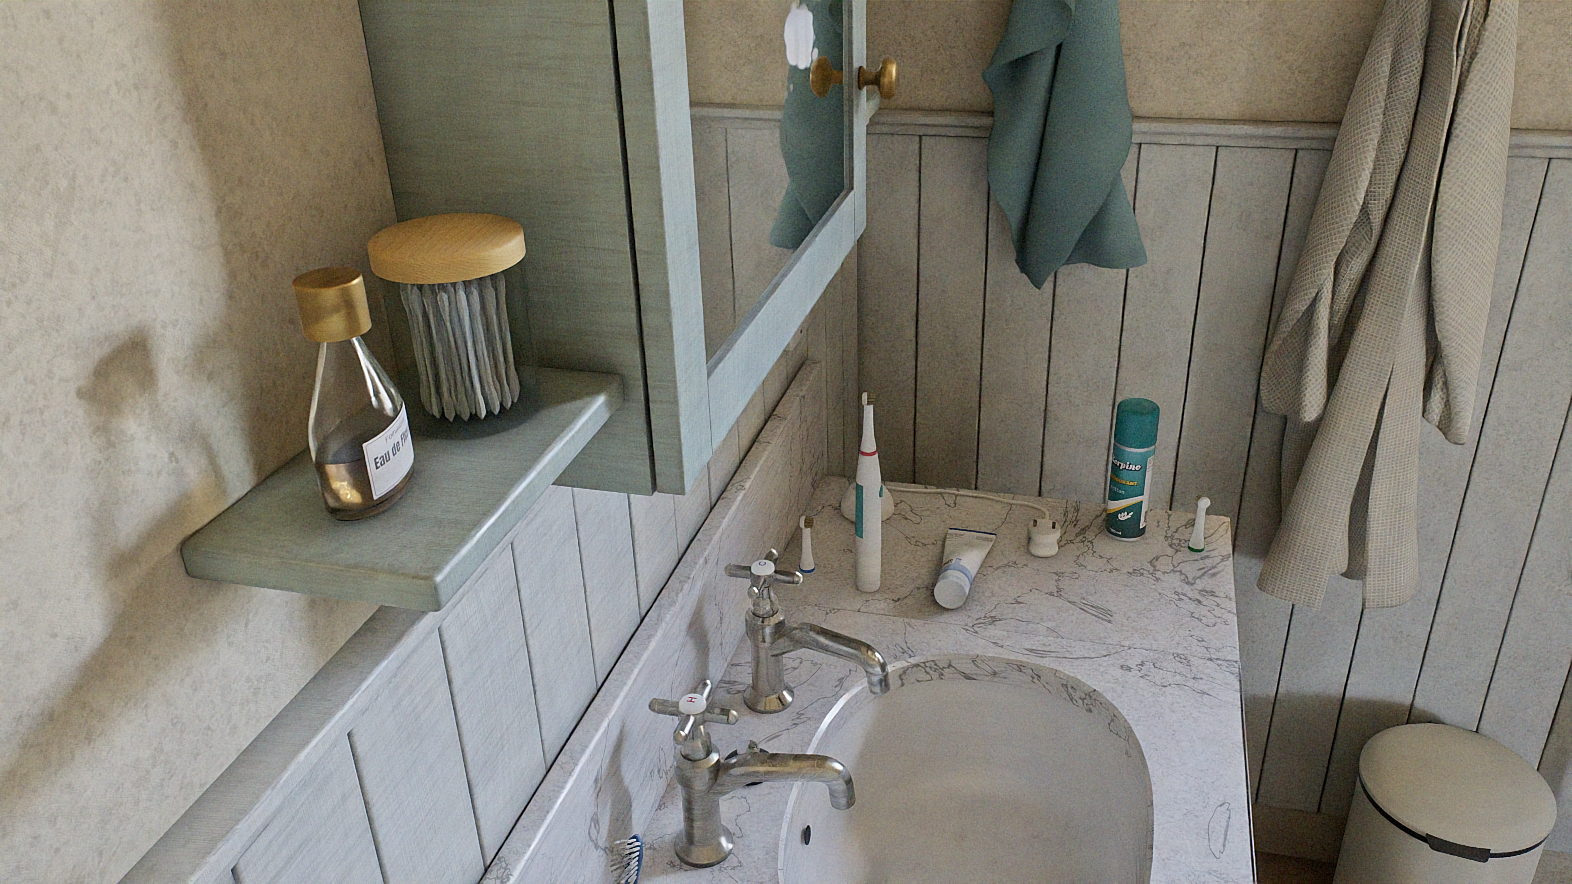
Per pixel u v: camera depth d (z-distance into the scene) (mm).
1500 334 1653
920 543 1480
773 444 1373
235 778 590
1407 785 1754
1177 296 1741
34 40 455
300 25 596
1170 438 1839
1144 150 1663
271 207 589
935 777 1336
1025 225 1715
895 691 1299
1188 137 1635
